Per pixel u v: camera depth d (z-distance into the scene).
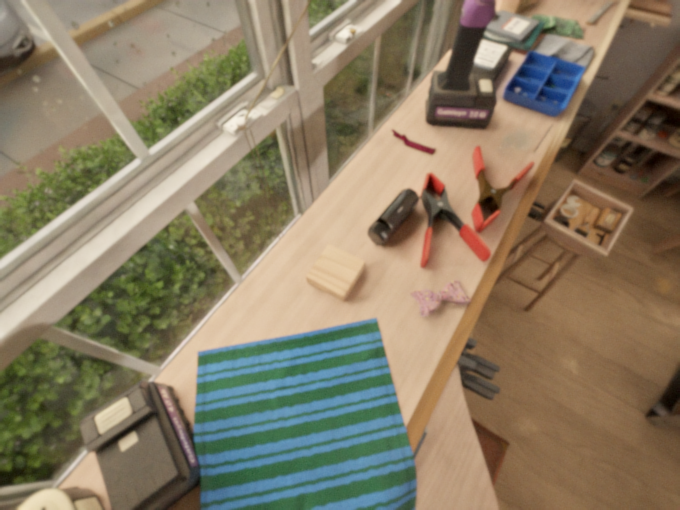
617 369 1.670
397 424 0.372
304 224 0.515
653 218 2.137
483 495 0.743
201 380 0.398
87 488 0.342
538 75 0.684
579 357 1.702
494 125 0.624
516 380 1.650
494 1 0.464
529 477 1.448
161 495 0.305
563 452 1.493
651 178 2.171
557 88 0.676
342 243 0.496
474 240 0.468
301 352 0.414
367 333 0.425
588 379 1.648
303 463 0.354
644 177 2.183
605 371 1.666
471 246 0.479
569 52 0.733
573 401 1.598
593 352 1.714
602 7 0.831
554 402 1.597
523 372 1.669
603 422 1.551
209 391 0.392
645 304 1.843
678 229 2.091
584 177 2.322
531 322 1.799
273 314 0.441
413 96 0.672
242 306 0.447
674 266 1.960
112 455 0.313
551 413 1.573
